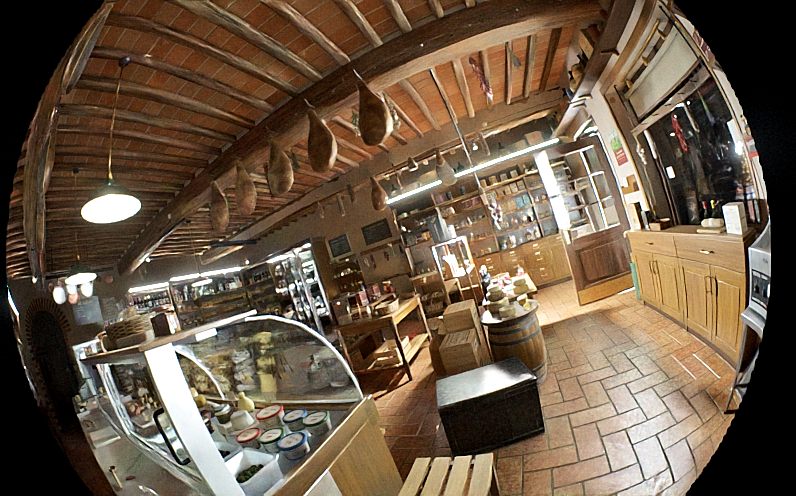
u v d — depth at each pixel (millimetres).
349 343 3638
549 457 1183
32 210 1111
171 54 1314
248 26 1395
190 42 1262
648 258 2044
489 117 3902
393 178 6083
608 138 2679
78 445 1604
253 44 1554
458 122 4084
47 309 2640
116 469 470
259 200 4831
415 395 2560
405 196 5679
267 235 7583
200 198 3049
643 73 1595
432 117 3705
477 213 5486
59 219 2065
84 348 1183
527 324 1958
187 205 3122
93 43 399
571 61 2652
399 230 5867
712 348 1051
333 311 6288
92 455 1544
